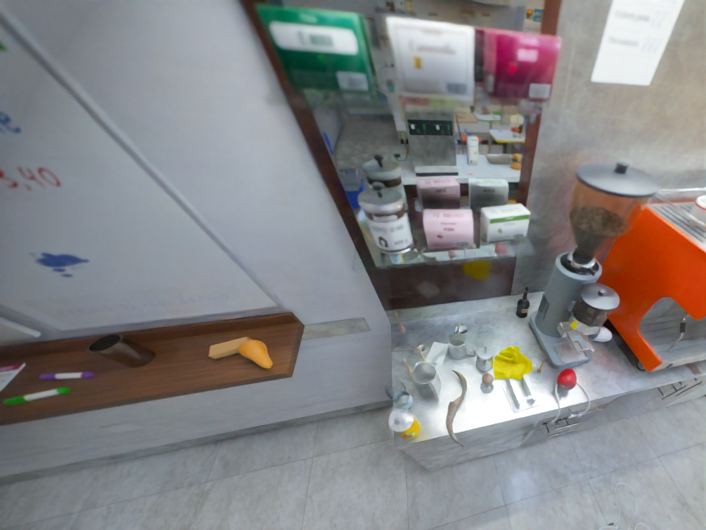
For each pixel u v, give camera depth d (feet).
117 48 1.264
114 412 3.534
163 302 2.337
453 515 4.531
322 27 1.095
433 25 1.149
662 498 4.943
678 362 2.931
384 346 3.855
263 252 2.258
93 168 1.534
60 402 2.222
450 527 4.421
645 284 2.772
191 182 1.749
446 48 1.211
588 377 3.092
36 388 2.282
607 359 3.287
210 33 1.295
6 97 1.262
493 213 2.067
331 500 4.539
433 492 4.728
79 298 2.124
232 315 2.717
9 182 1.495
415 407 2.696
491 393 2.863
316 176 1.899
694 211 2.406
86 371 2.414
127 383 2.370
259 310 2.680
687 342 3.020
